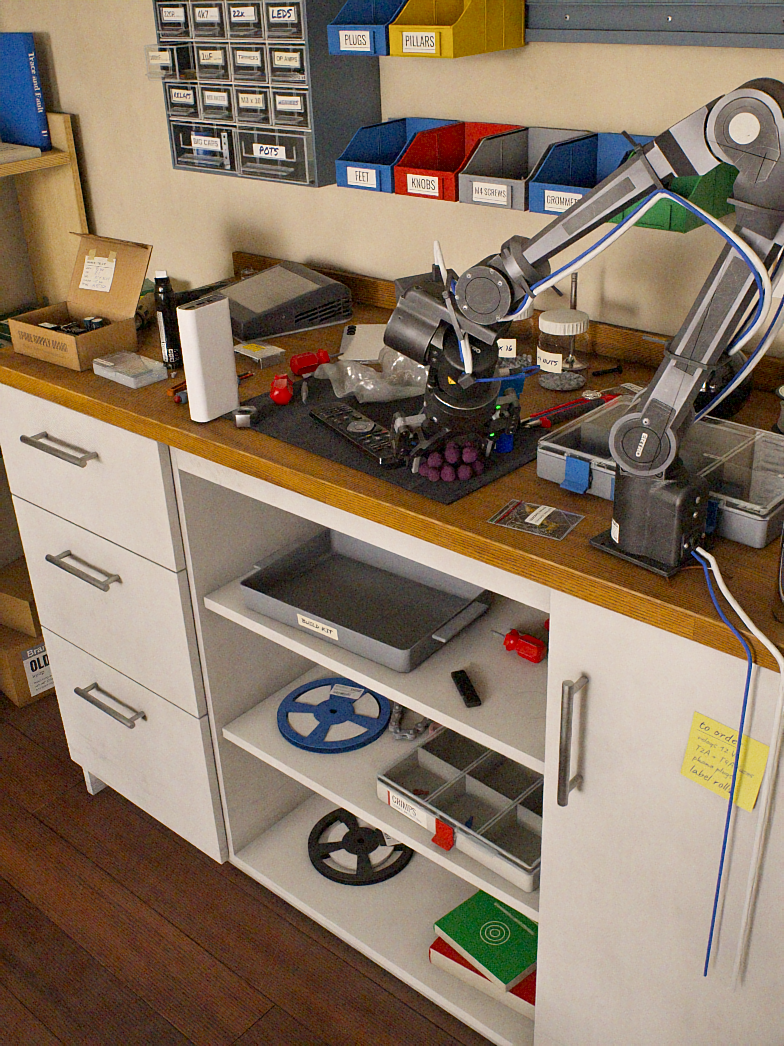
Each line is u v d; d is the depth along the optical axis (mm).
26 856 1987
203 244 2106
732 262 906
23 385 1631
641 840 1142
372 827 1855
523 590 1146
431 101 1632
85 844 2010
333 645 1471
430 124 1630
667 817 1105
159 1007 1688
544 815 1229
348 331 1704
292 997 1696
